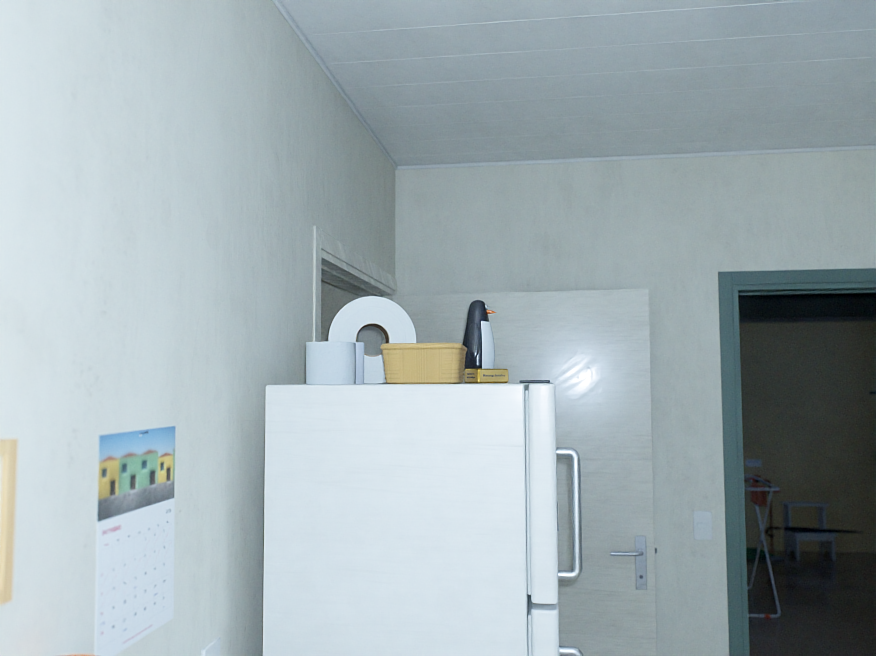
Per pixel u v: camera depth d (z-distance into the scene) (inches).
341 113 102.03
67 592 42.86
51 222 41.93
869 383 306.68
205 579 59.97
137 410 50.42
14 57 39.19
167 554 53.55
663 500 127.83
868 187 126.66
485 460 62.43
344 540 63.59
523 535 61.62
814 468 307.39
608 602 122.47
